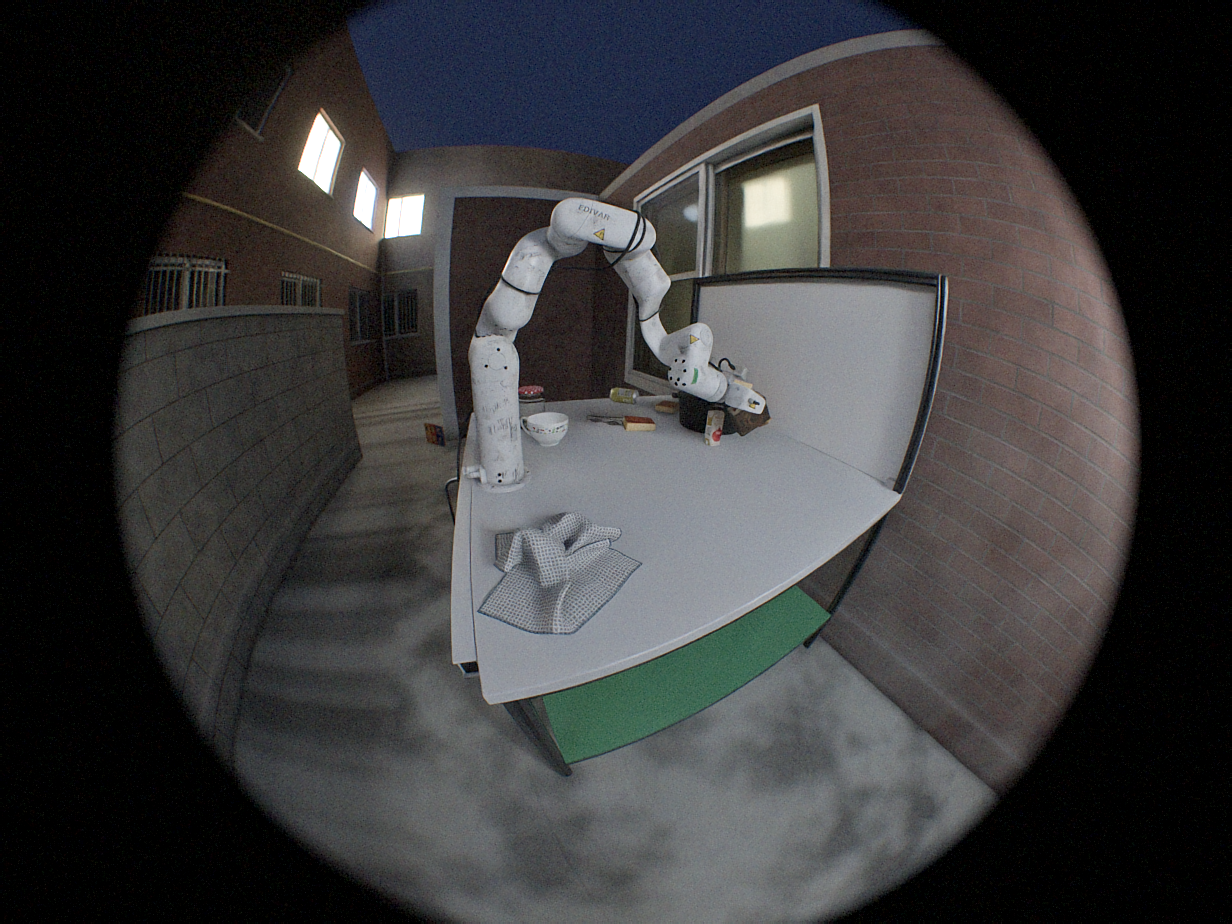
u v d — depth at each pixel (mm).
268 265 1402
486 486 593
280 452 1017
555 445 848
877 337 663
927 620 554
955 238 360
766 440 986
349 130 1662
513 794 434
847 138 498
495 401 536
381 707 555
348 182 2510
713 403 953
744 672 681
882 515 583
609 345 2650
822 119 529
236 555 519
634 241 462
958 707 320
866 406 739
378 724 493
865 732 517
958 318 442
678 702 609
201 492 357
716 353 1350
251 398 744
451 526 1556
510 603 341
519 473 626
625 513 558
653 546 474
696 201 1341
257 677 324
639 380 2217
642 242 467
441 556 1322
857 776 375
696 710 584
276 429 984
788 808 360
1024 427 304
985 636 337
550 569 366
